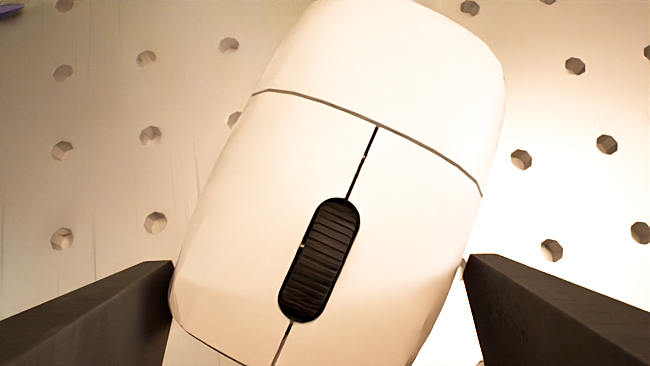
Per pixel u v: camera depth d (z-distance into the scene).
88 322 0.075
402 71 0.111
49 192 0.266
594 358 0.062
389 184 0.101
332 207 0.100
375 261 0.098
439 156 0.107
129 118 0.280
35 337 0.064
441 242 0.103
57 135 0.277
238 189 0.101
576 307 0.072
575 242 0.252
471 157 0.109
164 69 0.291
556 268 0.248
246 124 0.108
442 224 0.103
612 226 0.255
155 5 0.307
